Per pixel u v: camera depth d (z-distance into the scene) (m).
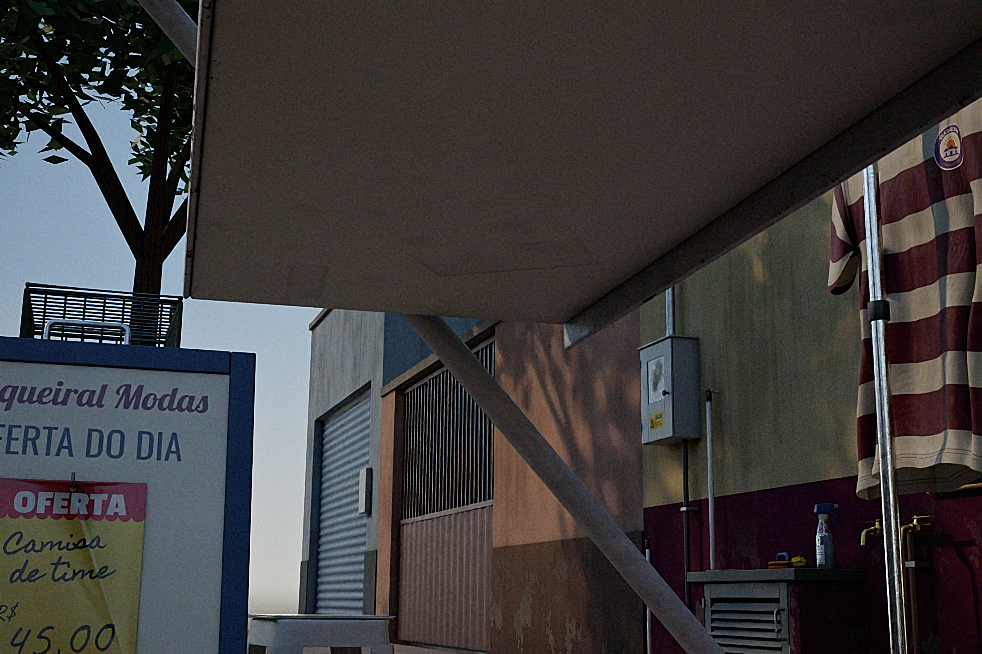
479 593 8.512
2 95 8.463
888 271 2.011
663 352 5.593
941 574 3.893
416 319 0.708
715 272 5.479
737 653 4.818
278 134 0.431
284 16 0.344
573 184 0.479
